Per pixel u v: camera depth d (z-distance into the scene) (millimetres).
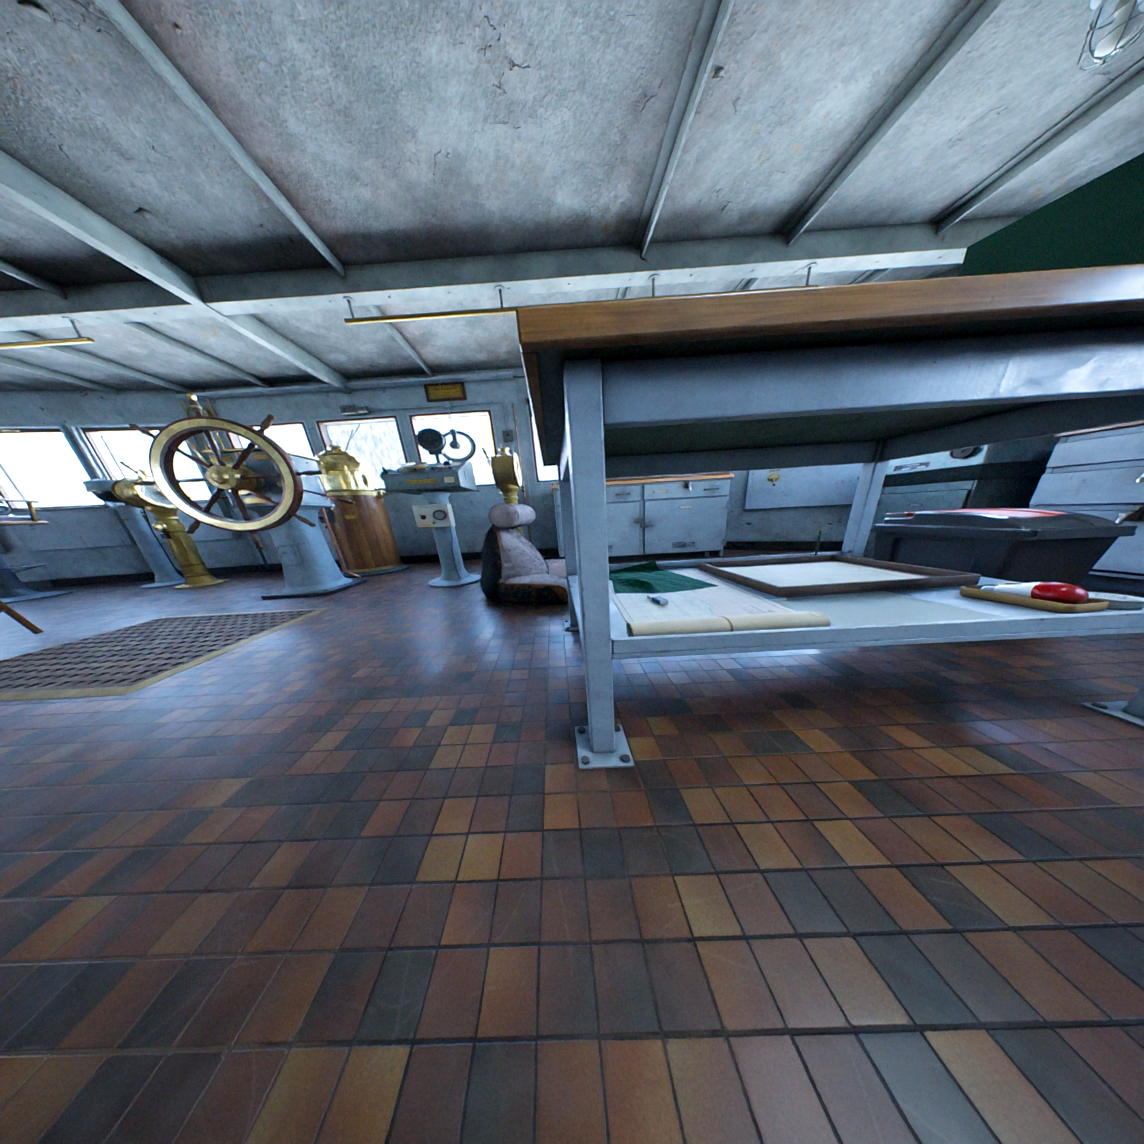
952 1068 222
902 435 852
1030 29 835
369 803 461
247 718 690
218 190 1110
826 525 2400
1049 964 268
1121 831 366
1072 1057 224
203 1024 262
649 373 334
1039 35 847
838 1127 204
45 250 1298
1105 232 323
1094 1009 244
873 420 668
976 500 1507
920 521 995
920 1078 219
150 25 744
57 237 1246
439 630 1171
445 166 1077
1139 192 305
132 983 289
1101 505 1164
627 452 873
